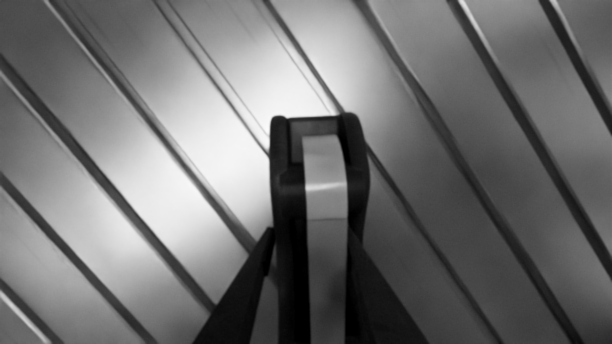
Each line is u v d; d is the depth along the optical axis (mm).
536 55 178
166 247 195
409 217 201
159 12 165
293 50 182
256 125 187
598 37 178
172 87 170
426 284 195
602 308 204
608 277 201
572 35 178
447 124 181
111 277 184
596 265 200
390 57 186
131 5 163
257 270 110
